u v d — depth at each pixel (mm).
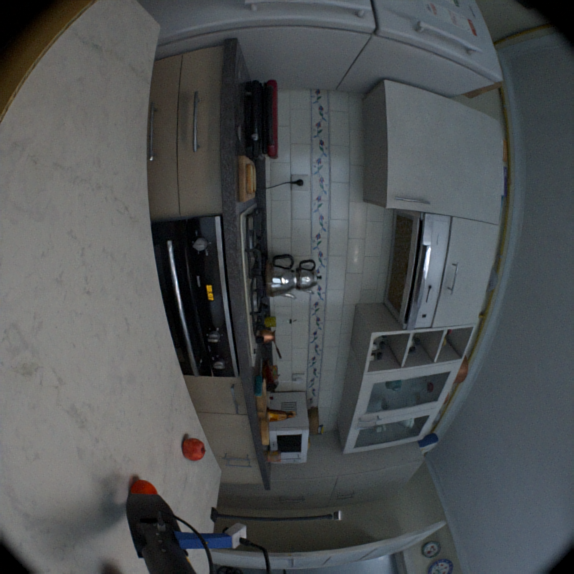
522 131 930
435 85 677
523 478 864
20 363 155
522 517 641
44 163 171
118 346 387
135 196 433
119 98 285
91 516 176
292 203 1275
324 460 1757
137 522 206
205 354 897
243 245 798
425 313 1207
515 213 1253
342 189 1247
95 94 217
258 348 1263
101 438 282
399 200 960
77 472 197
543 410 925
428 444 1810
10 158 109
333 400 1877
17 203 143
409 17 335
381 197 1012
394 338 1465
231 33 436
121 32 182
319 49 567
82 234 285
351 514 1868
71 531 117
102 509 209
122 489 285
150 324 522
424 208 972
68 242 254
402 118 804
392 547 1137
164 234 710
